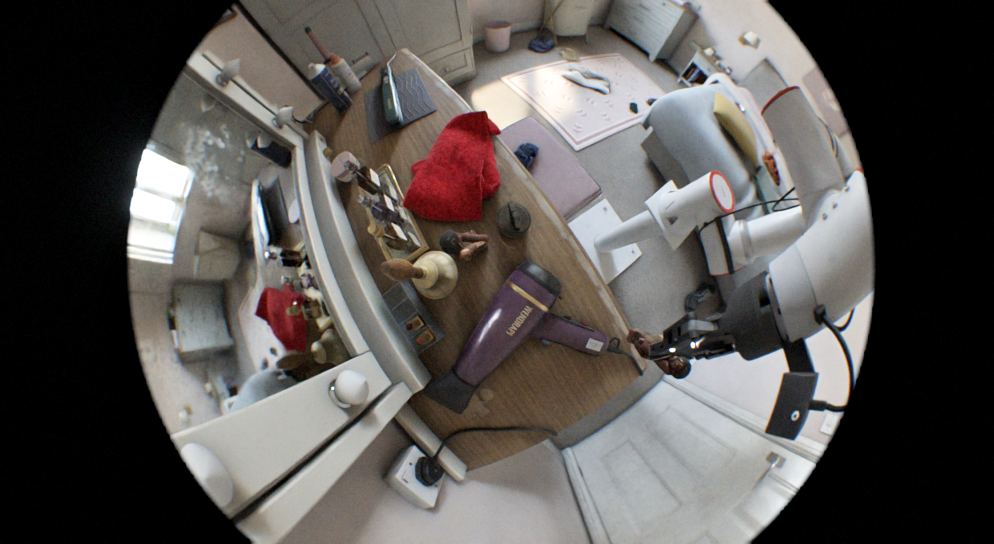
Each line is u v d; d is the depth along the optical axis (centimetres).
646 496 38.5
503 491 35.7
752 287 9.4
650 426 77.5
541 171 68.1
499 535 19.8
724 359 71.4
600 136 117.9
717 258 35.2
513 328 27.1
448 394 28.6
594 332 31.4
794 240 14.3
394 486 17.3
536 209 36.1
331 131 39.3
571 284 34.9
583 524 40.1
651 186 114.9
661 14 64.7
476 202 34.0
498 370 33.8
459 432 32.0
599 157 116.9
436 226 36.1
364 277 32.5
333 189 35.0
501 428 32.3
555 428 32.4
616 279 110.0
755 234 24.6
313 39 19.5
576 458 88.3
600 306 34.5
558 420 32.6
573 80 123.4
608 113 120.0
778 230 18.2
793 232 14.2
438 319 34.7
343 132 39.0
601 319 34.3
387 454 22.5
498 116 120.4
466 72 116.8
